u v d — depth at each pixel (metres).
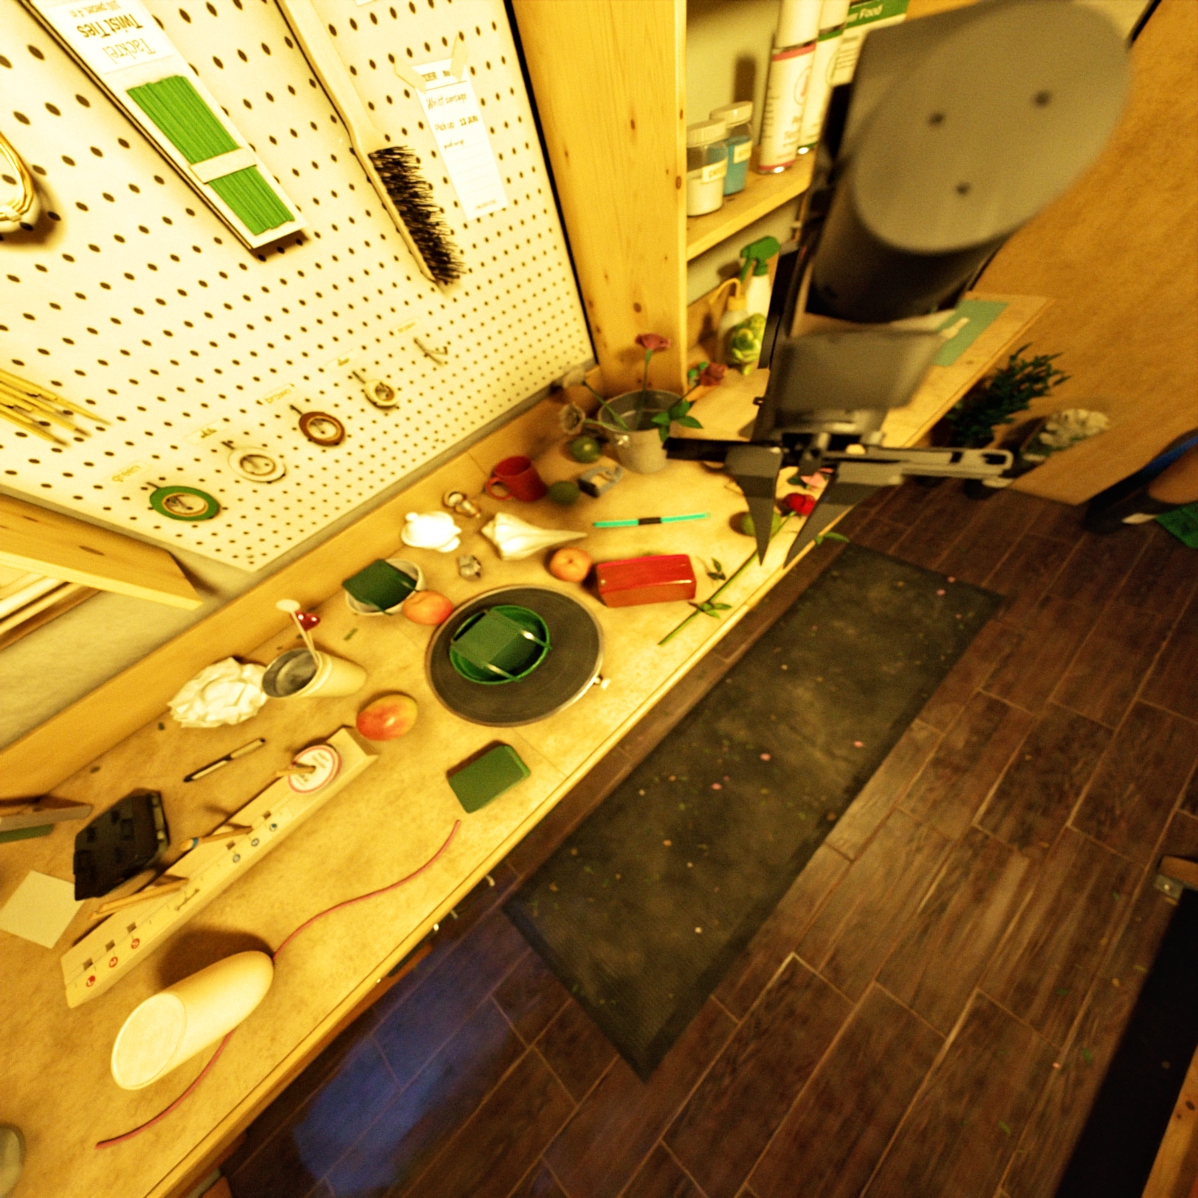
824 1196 0.788
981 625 1.335
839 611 1.449
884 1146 0.808
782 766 1.209
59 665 0.571
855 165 0.113
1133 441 1.250
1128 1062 0.811
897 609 1.414
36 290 0.350
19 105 0.297
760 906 1.041
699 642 0.596
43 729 0.590
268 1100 0.879
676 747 1.293
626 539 0.734
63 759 0.638
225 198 0.363
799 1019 0.923
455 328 0.612
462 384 0.680
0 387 0.347
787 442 0.212
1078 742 1.115
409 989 1.079
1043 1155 0.770
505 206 0.552
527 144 0.524
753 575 0.643
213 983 0.403
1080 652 1.239
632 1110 0.893
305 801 0.542
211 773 0.622
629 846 1.166
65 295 0.362
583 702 0.577
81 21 0.275
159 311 0.405
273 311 0.462
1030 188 0.105
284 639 0.750
